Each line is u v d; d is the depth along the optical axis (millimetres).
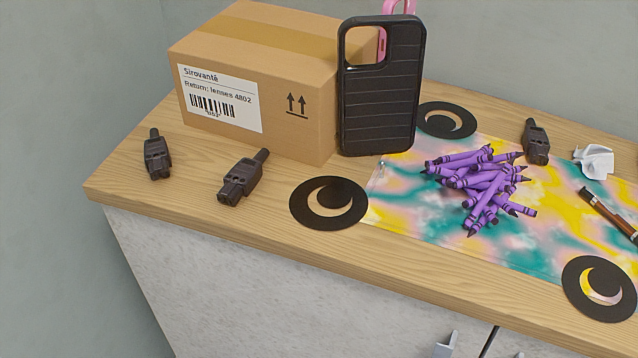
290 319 673
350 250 518
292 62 506
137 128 613
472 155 584
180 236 600
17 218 622
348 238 526
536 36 588
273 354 782
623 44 550
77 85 635
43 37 544
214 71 520
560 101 651
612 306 494
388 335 620
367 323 614
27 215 639
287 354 764
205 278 663
